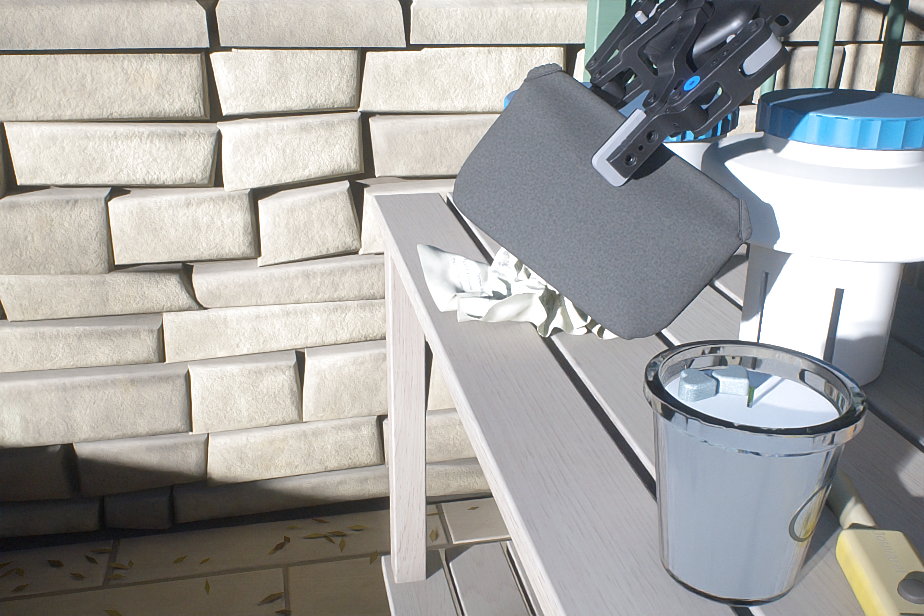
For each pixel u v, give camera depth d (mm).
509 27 1499
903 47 1683
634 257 491
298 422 1712
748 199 534
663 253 489
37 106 1418
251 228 1559
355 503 1845
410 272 783
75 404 1602
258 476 1736
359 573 1626
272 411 1688
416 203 982
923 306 724
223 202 1531
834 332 651
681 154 772
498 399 572
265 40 1433
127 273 1547
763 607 398
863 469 501
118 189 1543
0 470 1618
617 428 546
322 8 1430
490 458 509
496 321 666
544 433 534
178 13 1388
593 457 510
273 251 1583
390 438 1084
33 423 1600
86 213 1492
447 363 621
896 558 399
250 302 1608
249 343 1628
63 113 1432
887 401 575
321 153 1534
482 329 672
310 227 1579
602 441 526
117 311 1558
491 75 1541
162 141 1472
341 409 1711
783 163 539
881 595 378
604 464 503
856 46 1663
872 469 502
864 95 581
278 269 1602
